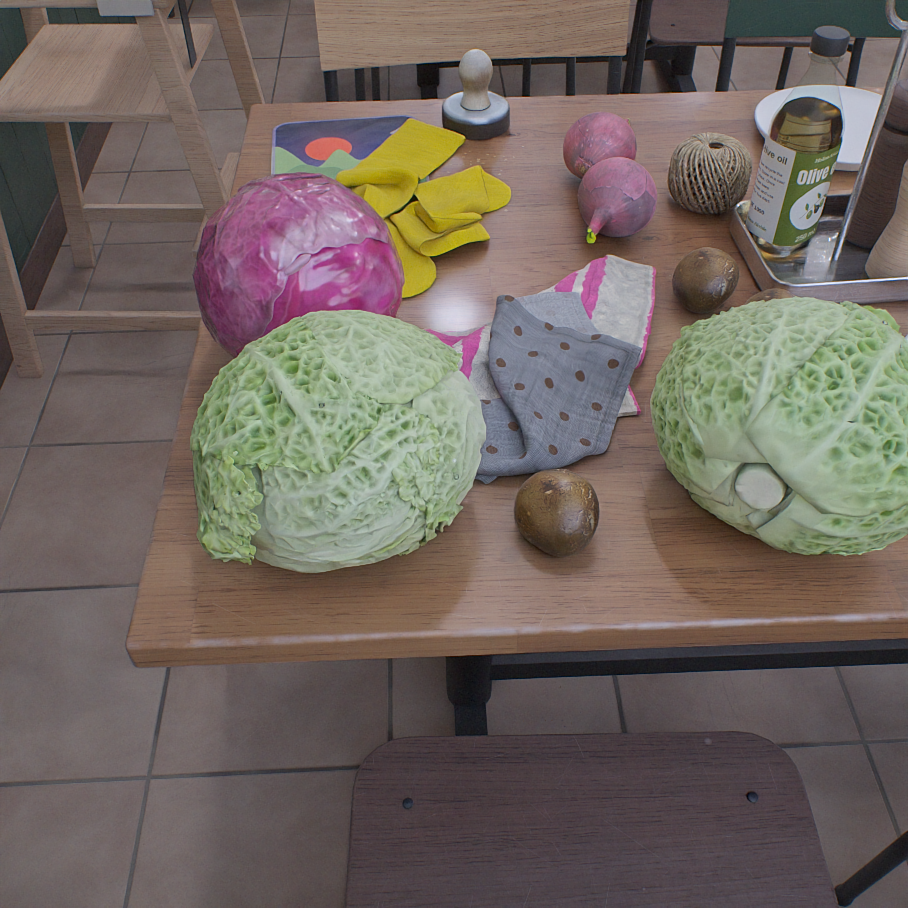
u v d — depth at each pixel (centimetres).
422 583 64.6
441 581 64.7
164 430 183.4
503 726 139.6
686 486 63.7
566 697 142.8
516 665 130.9
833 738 137.8
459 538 67.3
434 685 144.4
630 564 65.6
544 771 86.4
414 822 83.3
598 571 65.2
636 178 88.2
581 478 65.3
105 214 211.1
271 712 141.5
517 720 140.2
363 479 55.7
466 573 65.2
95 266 221.7
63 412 187.1
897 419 55.5
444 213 91.3
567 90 203.8
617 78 149.6
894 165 85.2
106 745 138.1
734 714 140.6
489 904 78.5
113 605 155.1
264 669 146.6
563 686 144.1
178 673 146.2
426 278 88.5
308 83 286.5
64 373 195.2
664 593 63.9
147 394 190.6
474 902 78.6
